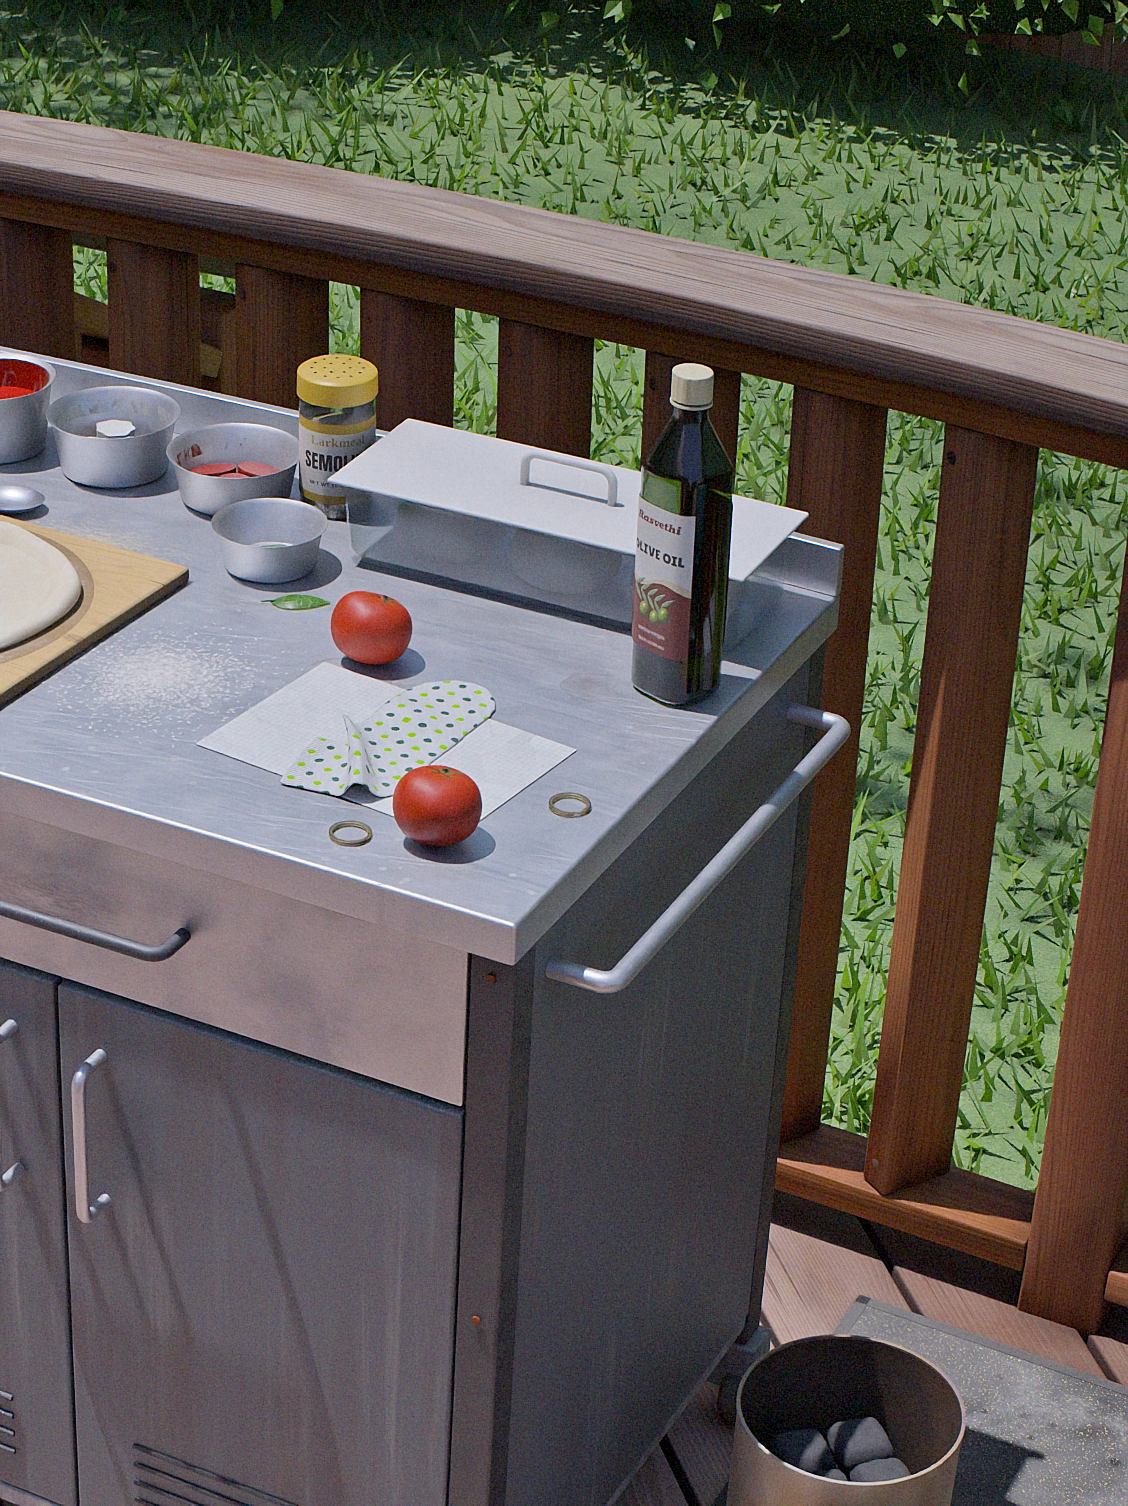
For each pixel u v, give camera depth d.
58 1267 2.868
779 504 6.324
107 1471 2.975
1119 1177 3.301
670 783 2.583
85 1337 2.897
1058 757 5.617
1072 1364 3.386
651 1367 3.020
